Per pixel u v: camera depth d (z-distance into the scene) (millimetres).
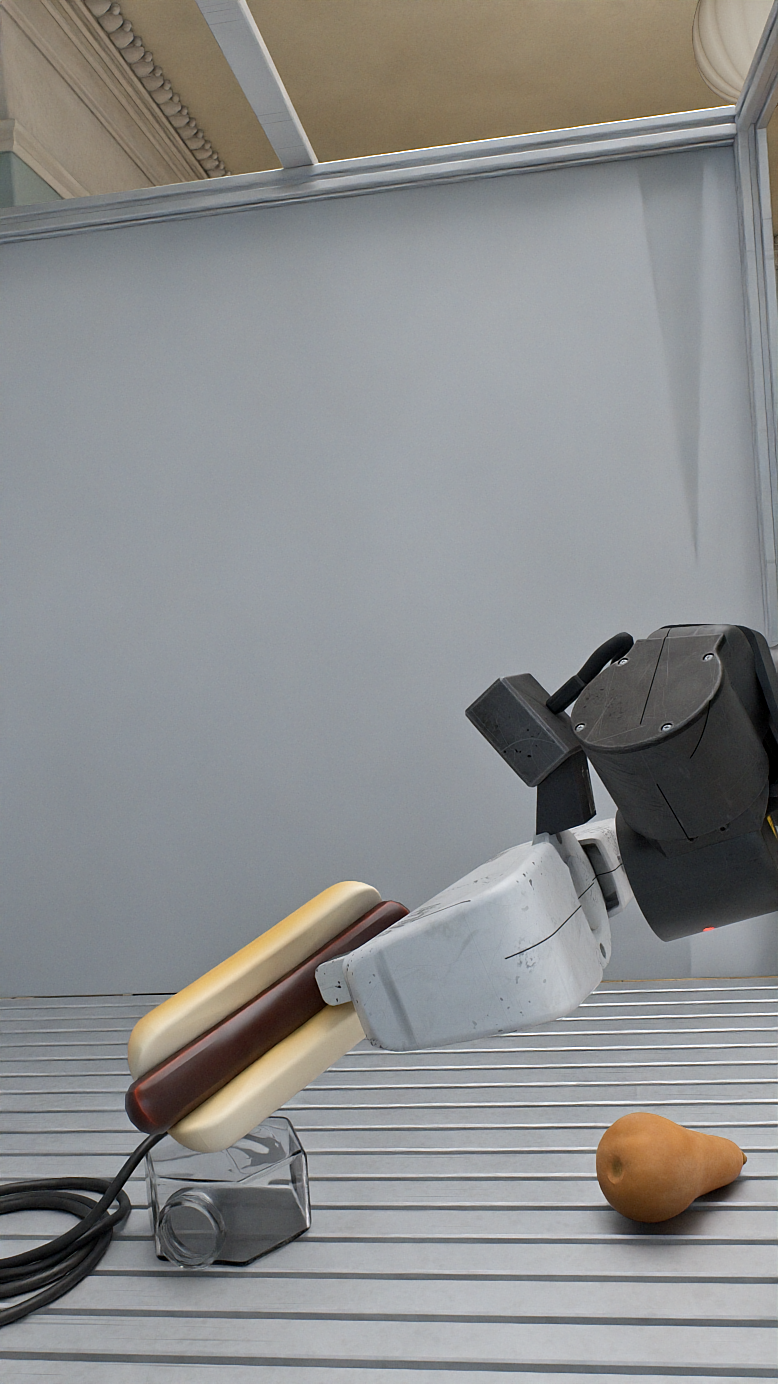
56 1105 966
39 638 1290
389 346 1219
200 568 1259
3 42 2356
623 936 1203
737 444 1168
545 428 1197
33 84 2489
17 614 1293
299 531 1241
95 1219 701
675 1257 659
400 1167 802
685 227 1169
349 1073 992
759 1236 676
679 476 1178
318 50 2744
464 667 1219
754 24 1780
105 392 1268
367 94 2975
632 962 1203
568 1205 733
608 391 1186
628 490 1186
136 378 1262
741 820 386
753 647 401
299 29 2647
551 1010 359
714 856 393
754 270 1131
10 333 1283
